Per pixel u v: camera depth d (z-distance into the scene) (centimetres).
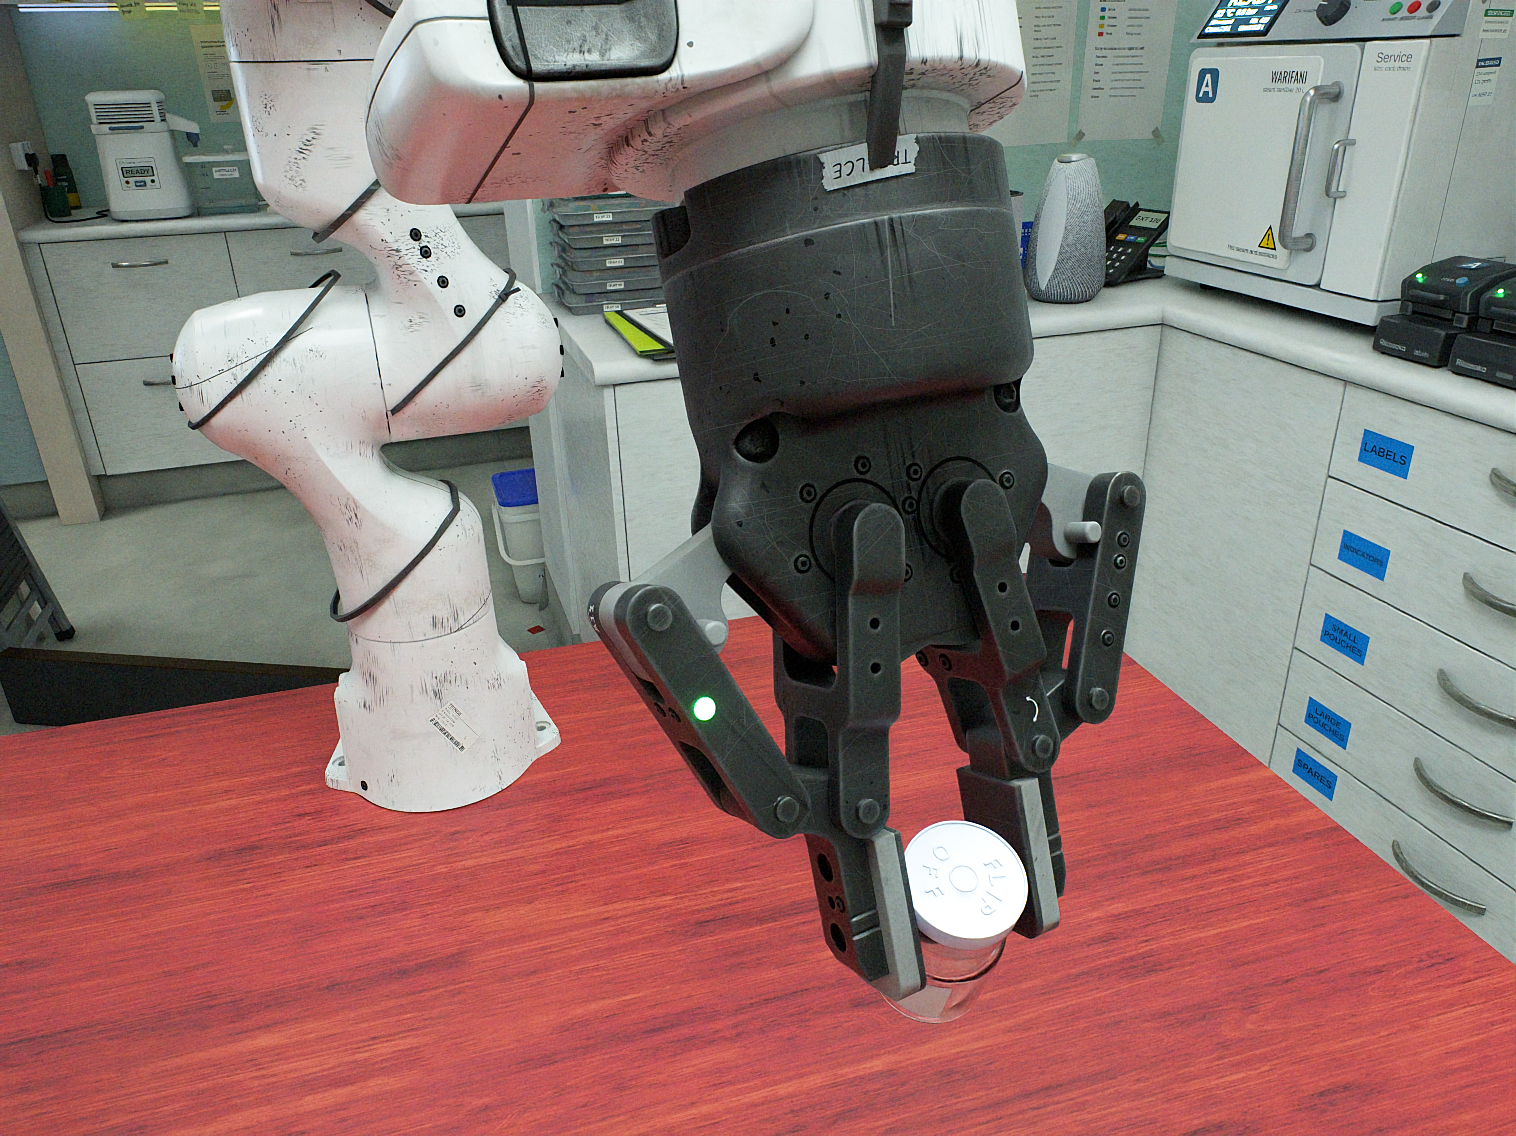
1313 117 164.3
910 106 20.7
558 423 224.7
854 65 19.0
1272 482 175.1
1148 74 236.5
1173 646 205.4
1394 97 151.0
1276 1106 60.0
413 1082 62.9
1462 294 145.9
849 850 23.4
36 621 264.3
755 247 20.4
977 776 26.0
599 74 18.0
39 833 84.6
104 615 292.4
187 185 345.0
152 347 344.8
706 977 69.5
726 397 21.6
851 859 23.4
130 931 74.7
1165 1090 61.1
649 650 20.7
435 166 20.2
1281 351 166.5
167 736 96.5
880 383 20.3
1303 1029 64.7
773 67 19.0
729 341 21.2
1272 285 178.1
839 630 22.4
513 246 239.7
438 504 80.3
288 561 321.3
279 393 71.4
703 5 18.4
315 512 77.5
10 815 86.8
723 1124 59.9
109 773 91.6
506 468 390.3
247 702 101.3
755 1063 63.5
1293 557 173.4
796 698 24.2
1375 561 158.4
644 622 20.7
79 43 357.7
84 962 72.2
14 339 327.4
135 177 330.6
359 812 85.9
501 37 17.3
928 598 23.6
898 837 23.4
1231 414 181.5
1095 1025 65.3
